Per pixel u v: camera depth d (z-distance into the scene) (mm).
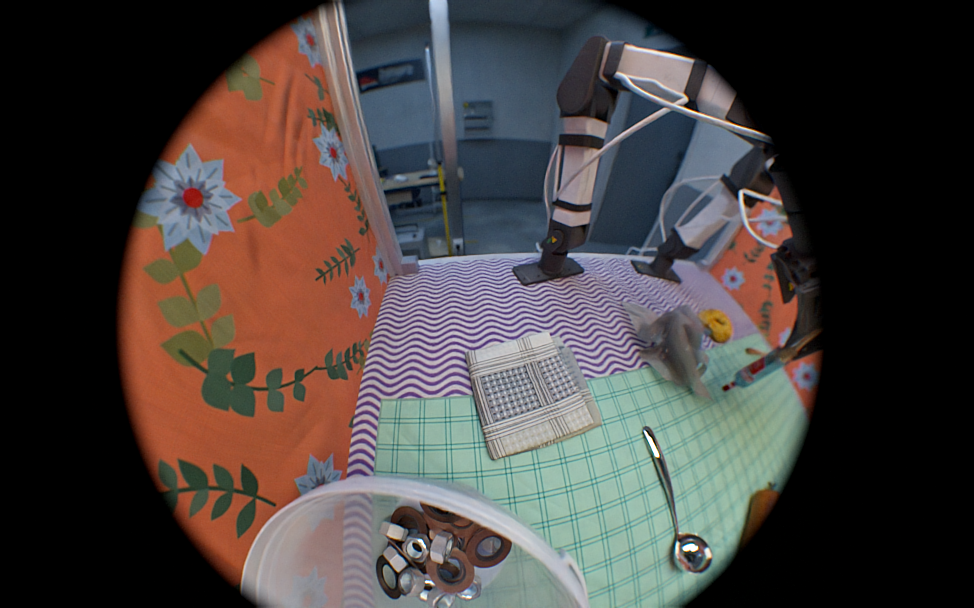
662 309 385
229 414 87
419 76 1639
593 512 173
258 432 109
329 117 181
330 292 245
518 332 362
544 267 448
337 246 259
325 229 227
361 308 335
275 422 130
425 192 3199
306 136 151
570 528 165
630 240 2263
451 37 1202
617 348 328
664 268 437
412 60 1429
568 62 1275
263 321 134
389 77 1584
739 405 205
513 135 2436
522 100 1971
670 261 413
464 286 449
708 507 124
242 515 64
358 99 192
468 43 1285
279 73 73
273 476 108
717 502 122
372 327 375
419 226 2719
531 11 741
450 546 142
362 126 230
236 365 101
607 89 161
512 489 206
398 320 393
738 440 167
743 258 344
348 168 264
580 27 758
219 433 74
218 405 79
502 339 354
